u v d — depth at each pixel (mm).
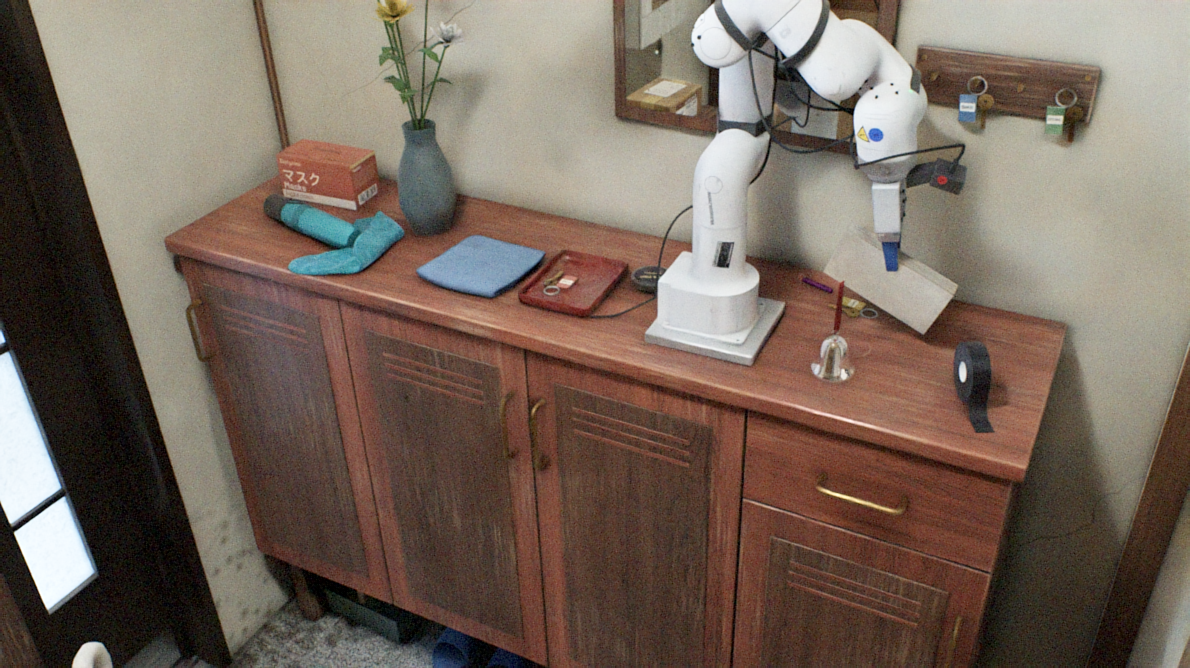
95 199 1896
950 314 1714
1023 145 1585
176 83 1995
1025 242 1657
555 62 1882
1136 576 1845
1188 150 1487
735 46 1415
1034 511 1889
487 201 2097
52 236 1914
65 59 1781
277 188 2167
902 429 1469
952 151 1638
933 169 1440
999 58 1527
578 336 1682
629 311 1742
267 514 2329
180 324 2141
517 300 1778
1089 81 1488
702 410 1621
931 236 1722
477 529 2015
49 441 2032
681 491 1721
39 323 1954
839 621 1704
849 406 1515
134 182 1962
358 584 2306
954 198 1674
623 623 1954
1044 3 1478
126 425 2133
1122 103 1495
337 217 2051
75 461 2097
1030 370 1580
